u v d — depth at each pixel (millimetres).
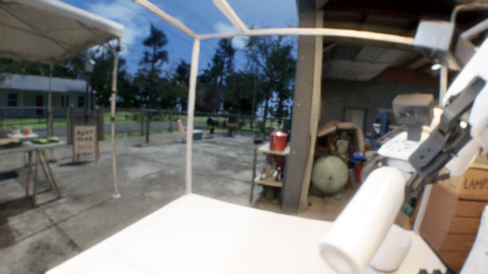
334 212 2556
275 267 569
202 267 544
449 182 1212
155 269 500
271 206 2705
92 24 1691
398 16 2435
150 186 2975
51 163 3204
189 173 1079
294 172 2442
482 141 119
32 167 2761
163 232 701
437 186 1364
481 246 260
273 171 3166
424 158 165
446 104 139
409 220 1751
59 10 1285
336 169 2713
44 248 1122
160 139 7976
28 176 1795
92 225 1662
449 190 1189
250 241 710
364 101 7313
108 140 6632
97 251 508
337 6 2665
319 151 3066
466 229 1028
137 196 2547
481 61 95
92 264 447
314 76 2307
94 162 3775
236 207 997
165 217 815
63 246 1237
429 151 160
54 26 2026
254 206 2674
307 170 2462
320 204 2825
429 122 238
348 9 2564
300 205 2542
